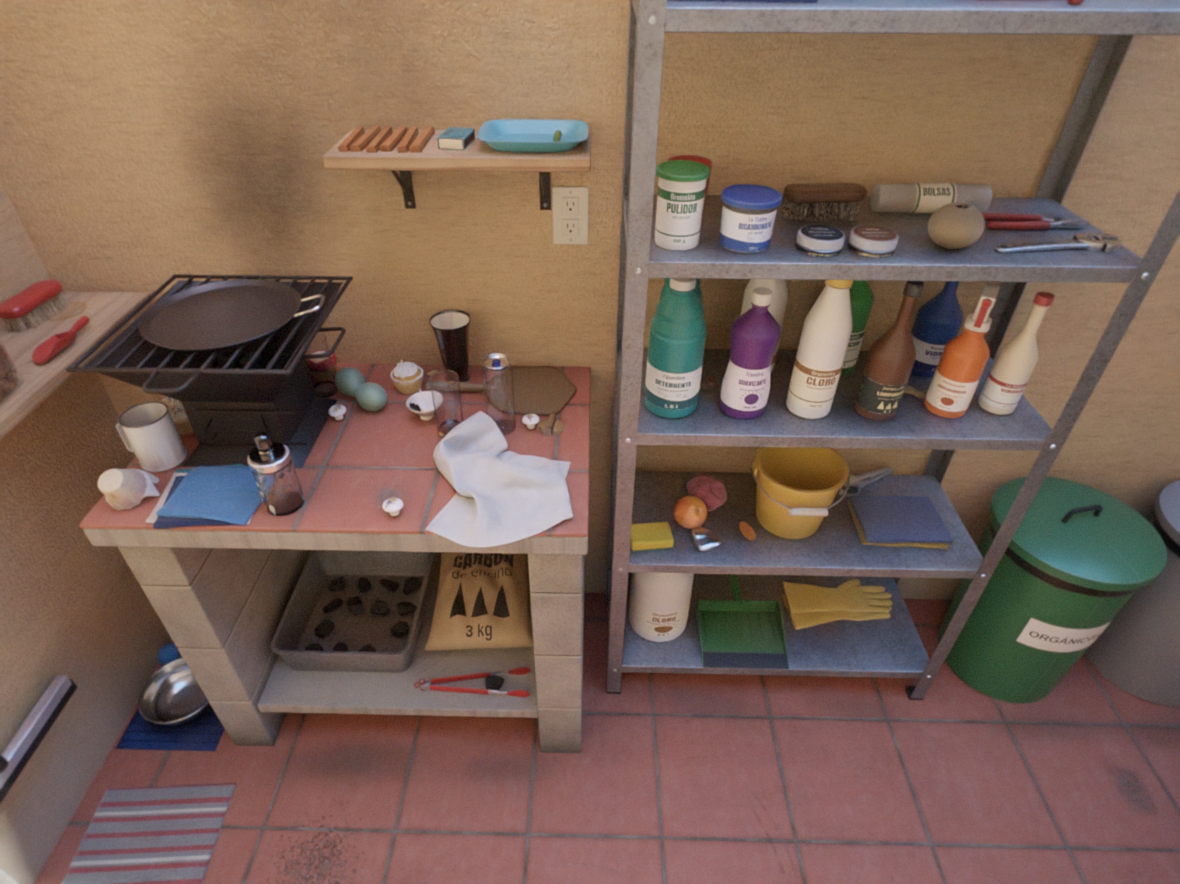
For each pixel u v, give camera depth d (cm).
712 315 152.4
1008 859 152.2
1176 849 153.8
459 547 121.1
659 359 127.4
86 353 115.0
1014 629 167.4
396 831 156.5
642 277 110.7
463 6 117.6
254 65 123.9
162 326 121.5
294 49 122.2
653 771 167.4
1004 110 125.7
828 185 122.1
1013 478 179.2
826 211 123.6
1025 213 126.6
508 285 149.0
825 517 164.6
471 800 161.9
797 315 151.9
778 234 118.5
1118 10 87.6
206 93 126.9
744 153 131.3
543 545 120.4
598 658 192.3
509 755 170.5
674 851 153.3
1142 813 159.9
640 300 113.2
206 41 121.7
